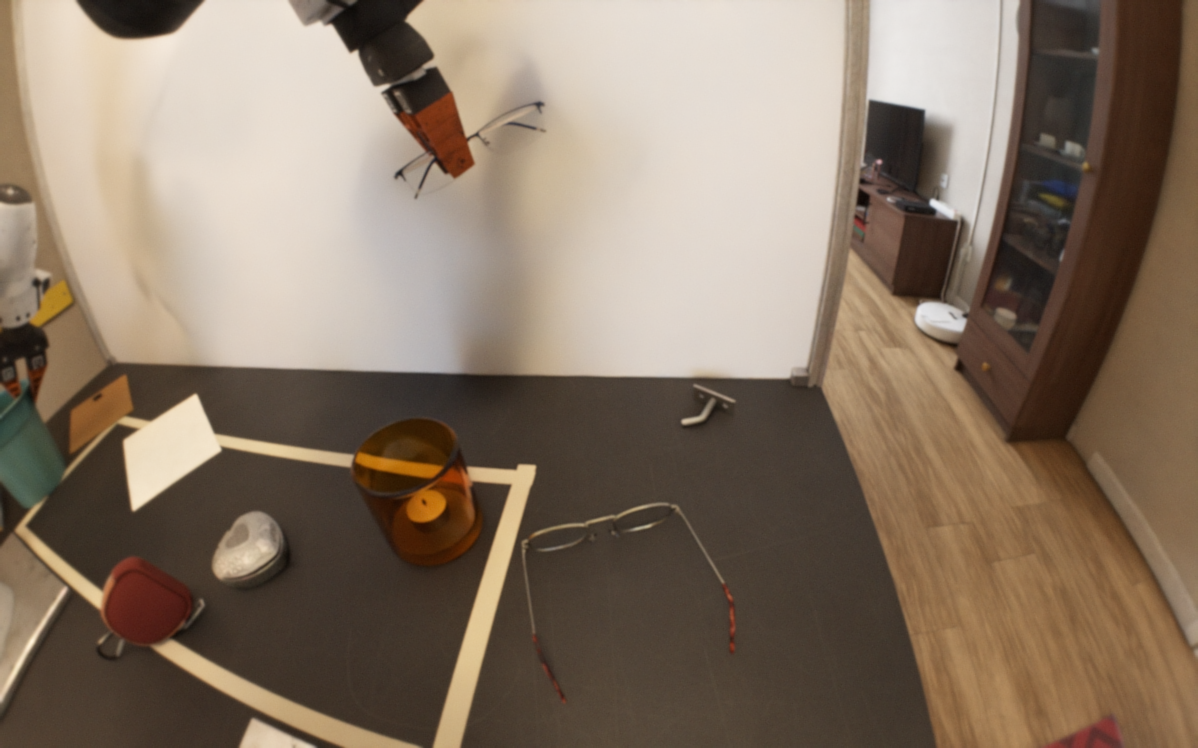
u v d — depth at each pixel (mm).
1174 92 631
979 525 1149
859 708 245
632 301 545
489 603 342
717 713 260
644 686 281
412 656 298
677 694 275
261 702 242
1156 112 694
